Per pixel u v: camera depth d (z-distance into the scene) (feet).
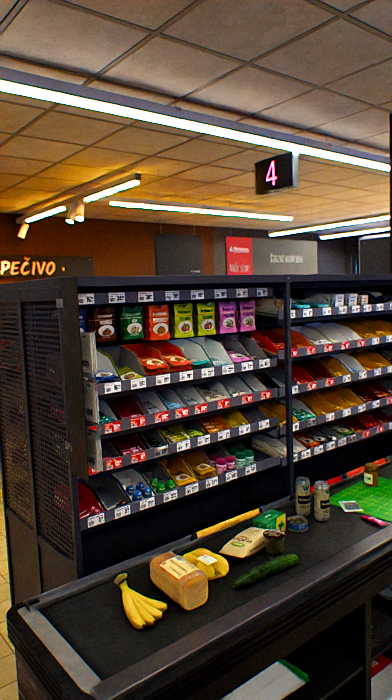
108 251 26.985
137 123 12.168
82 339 5.914
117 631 5.244
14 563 8.158
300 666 6.582
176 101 10.873
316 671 6.484
